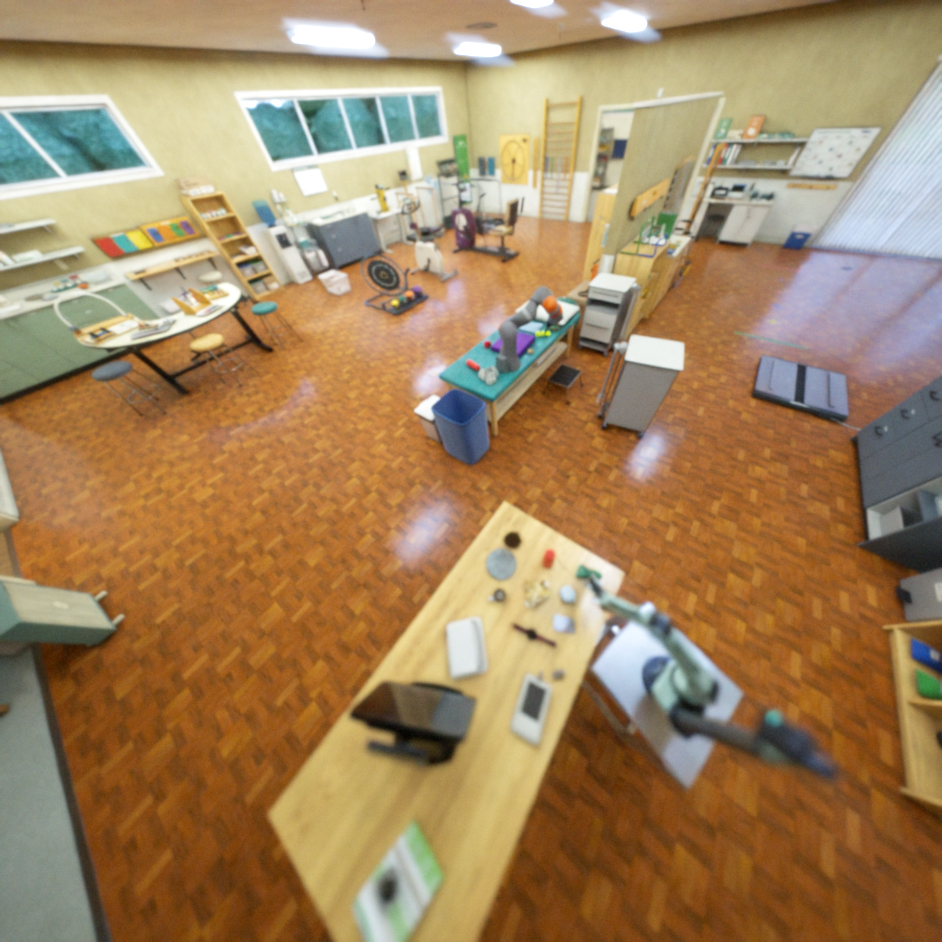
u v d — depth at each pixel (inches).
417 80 257.18
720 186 239.22
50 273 155.44
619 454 110.07
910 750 56.61
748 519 91.10
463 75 288.03
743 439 111.70
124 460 121.10
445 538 92.11
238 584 86.16
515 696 44.55
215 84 172.18
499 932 47.88
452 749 40.61
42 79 133.43
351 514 99.34
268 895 51.28
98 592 86.72
